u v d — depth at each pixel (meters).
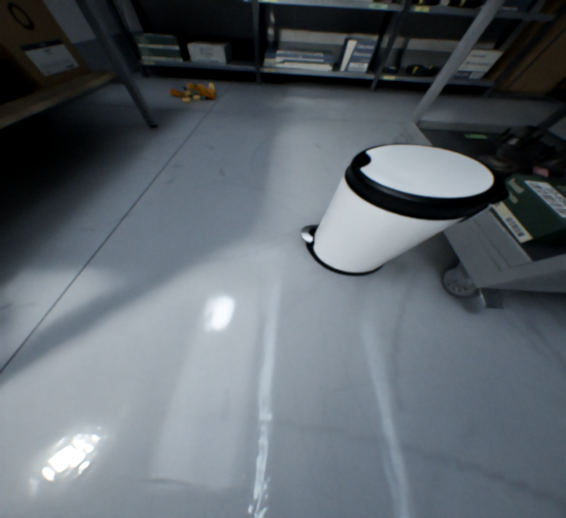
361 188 0.297
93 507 0.288
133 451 0.324
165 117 1.153
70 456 0.318
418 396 0.385
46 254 0.548
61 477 0.304
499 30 1.521
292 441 0.339
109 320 0.448
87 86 0.726
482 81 1.553
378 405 0.374
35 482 0.300
